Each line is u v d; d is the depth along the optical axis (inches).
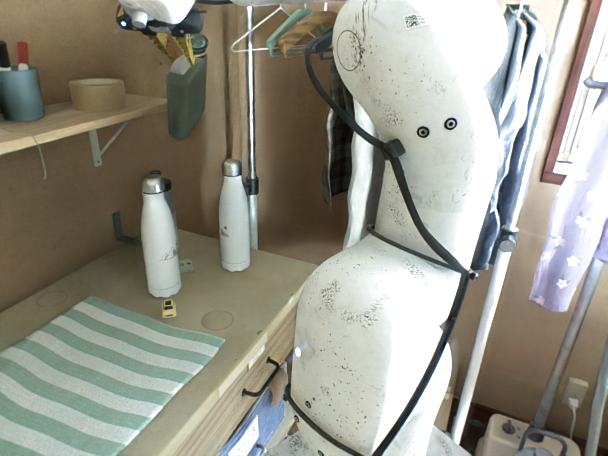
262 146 64.36
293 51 42.36
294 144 62.09
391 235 14.22
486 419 65.83
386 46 11.32
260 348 34.34
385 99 11.96
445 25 12.29
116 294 38.32
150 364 30.61
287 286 40.25
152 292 37.71
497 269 44.65
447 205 12.94
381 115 12.44
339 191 46.14
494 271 45.01
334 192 45.32
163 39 29.95
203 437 30.13
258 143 64.44
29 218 37.61
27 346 31.75
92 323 34.27
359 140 37.12
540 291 42.07
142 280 40.36
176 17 21.35
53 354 31.20
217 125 59.36
